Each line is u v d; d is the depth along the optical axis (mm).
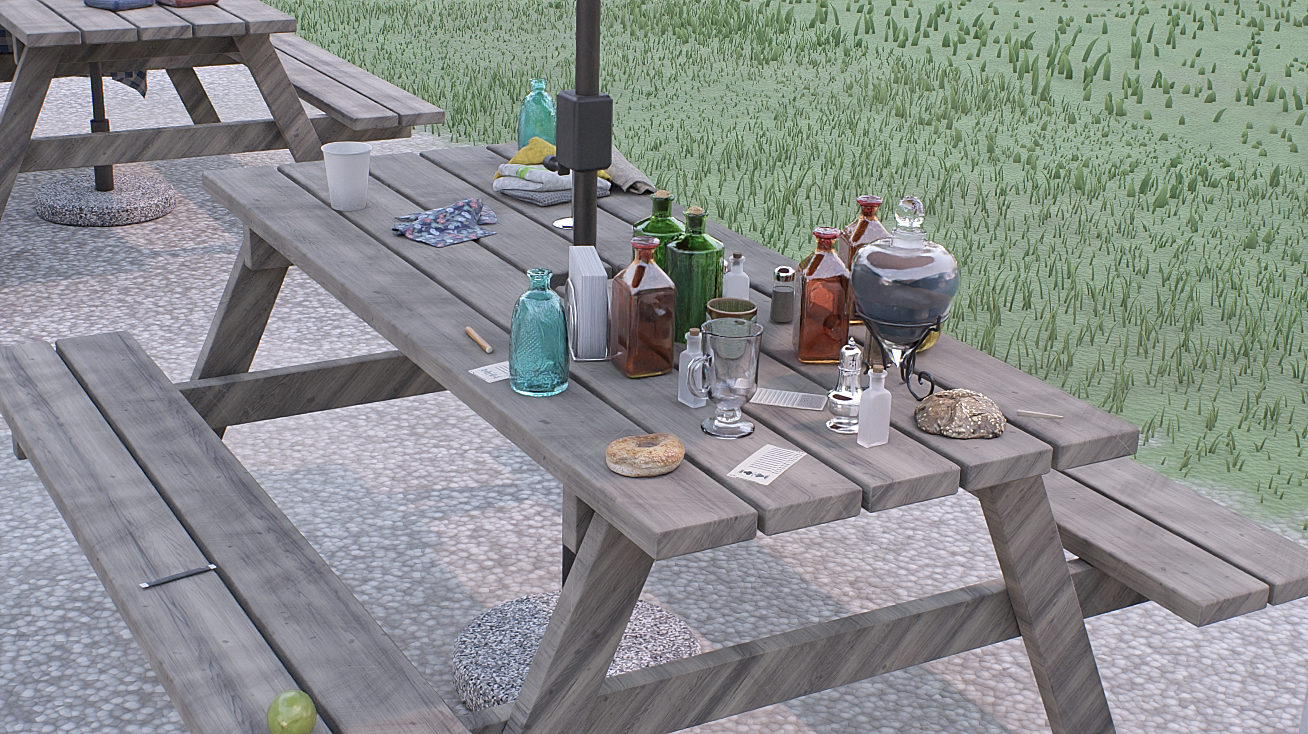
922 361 2637
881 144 7211
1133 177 6736
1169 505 2922
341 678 2333
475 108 7426
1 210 5117
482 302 2830
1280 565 2728
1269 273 5599
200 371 3436
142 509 2790
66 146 5194
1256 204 6507
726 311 2595
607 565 2273
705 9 10124
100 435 3057
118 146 5266
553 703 2300
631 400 2456
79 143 5209
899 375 2579
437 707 2274
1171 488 2986
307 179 3500
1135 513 2910
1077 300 5387
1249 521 2873
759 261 3082
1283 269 5630
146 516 2767
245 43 5308
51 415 3134
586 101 2845
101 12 5165
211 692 2292
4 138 5059
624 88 8074
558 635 2279
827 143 6996
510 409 2412
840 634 2574
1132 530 2828
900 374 2583
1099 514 2881
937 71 8464
